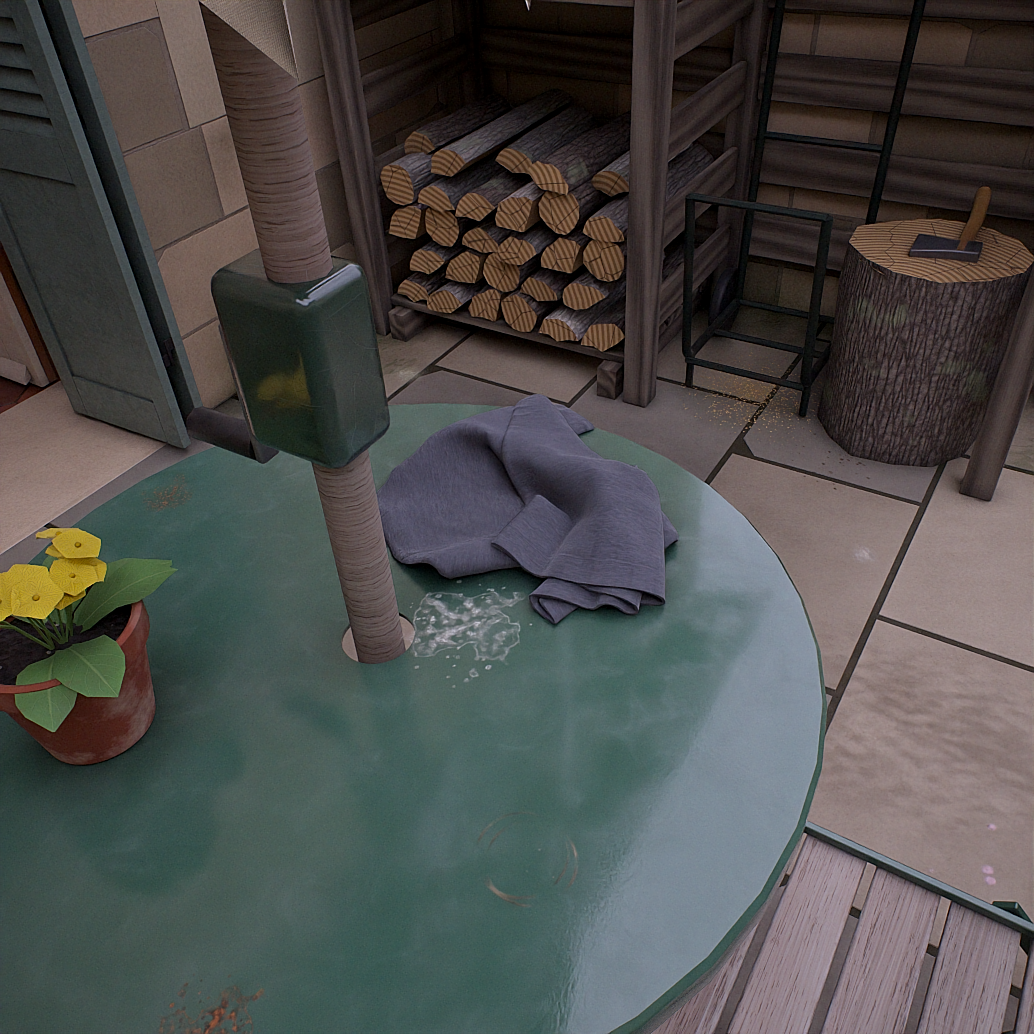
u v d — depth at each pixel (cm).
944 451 199.0
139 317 195.4
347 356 54.3
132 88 189.5
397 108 257.6
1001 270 177.4
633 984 51.2
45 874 58.1
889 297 181.3
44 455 220.2
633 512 74.7
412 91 239.6
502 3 249.3
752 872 55.7
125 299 193.5
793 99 220.1
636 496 75.8
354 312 53.6
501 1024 50.0
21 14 160.8
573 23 242.2
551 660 69.1
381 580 66.5
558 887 55.6
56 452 221.0
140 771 63.5
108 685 56.4
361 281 53.5
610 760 62.2
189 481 88.5
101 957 54.0
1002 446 182.7
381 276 247.8
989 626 165.4
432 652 70.3
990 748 146.3
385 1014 50.7
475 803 60.2
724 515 80.7
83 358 216.2
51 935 55.2
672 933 53.2
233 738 65.2
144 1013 51.5
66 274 200.0
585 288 219.0
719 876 55.6
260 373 55.3
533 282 224.5
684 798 59.7
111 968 53.5
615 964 52.0
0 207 196.7
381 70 228.1
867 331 189.2
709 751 62.3
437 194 224.6
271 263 50.9
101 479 211.8
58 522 201.4
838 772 144.2
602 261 212.1
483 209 219.6
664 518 78.6
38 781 63.4
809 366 203.7
